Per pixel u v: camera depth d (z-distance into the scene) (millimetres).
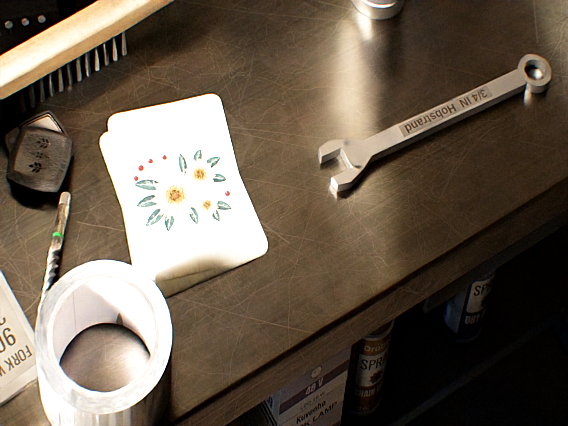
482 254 1031
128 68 1078
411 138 1048
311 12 1127
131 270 905
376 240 998
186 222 994
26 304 946
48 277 949
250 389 936
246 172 1026
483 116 1075
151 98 1062
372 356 1584
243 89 1074
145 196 1005
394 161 1042
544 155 1056
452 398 1942
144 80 1072
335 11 1130
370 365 1597
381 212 1014
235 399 932
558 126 1074
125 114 1049
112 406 849
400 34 1120
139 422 873
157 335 881
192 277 967
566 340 1823
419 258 992
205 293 962
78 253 974
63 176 996
